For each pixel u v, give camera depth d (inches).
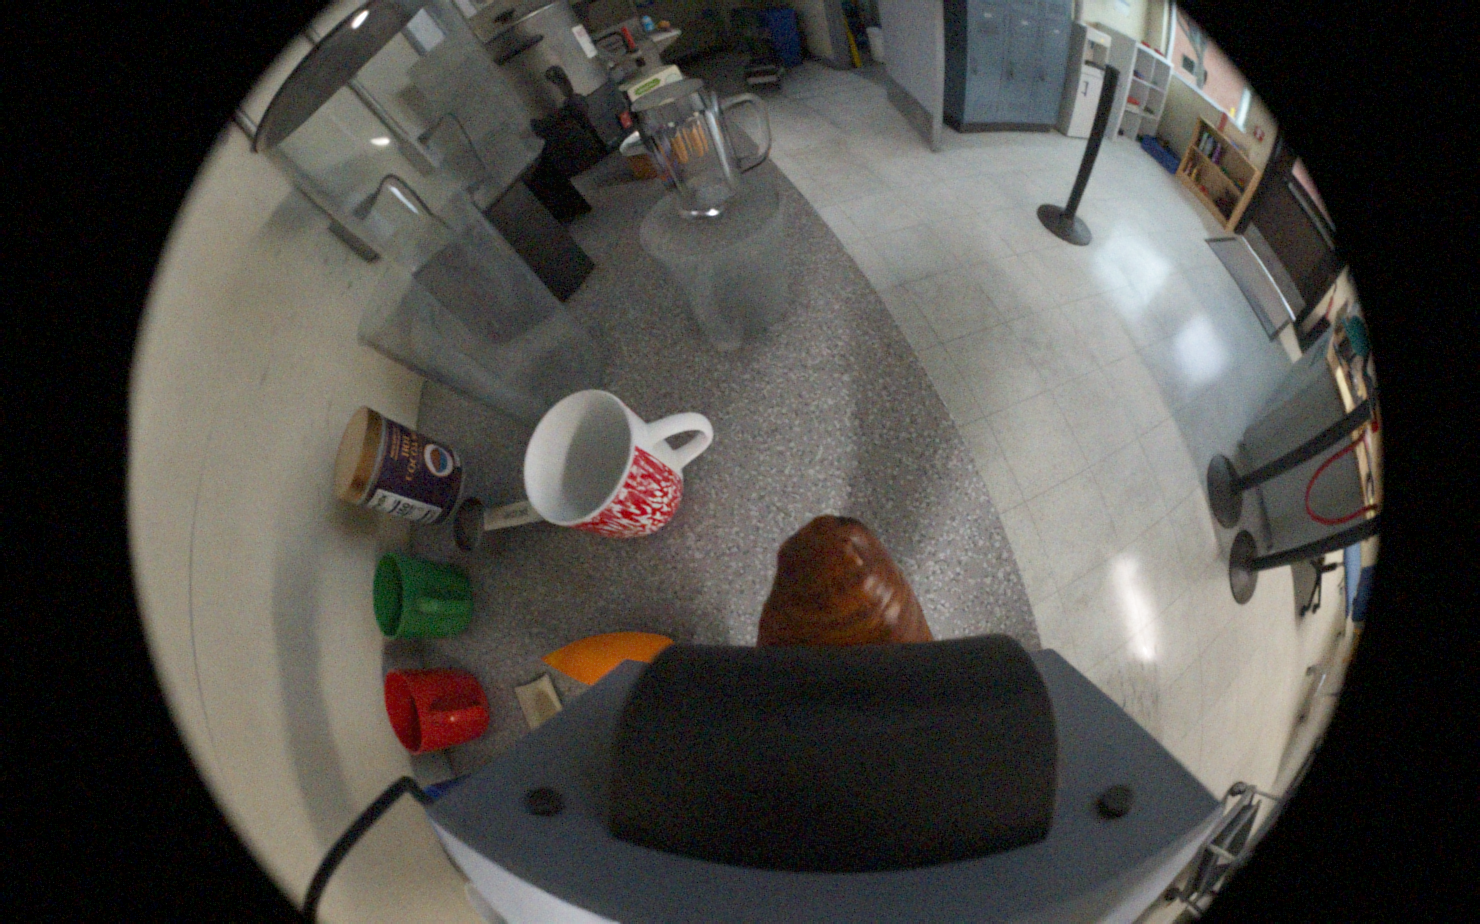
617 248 15.95
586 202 17.45
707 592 10.51
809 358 11.82
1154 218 43.97
